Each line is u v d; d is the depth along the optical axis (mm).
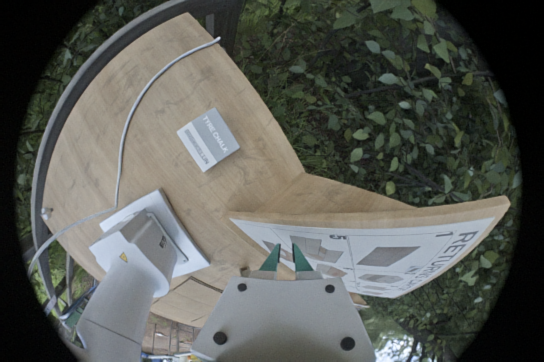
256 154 216
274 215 128
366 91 381
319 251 131
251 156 214
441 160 212
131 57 69
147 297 85
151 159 151
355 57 509
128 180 140
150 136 141
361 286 184
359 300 724
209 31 245
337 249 108
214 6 114
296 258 105
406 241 54
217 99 165
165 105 136
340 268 146
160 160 158
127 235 97
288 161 242
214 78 150
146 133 136
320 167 1105
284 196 226
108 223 123
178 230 186
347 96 495
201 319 285
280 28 337
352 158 419
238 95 174
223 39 312
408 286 96
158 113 135
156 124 139
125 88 90
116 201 120
